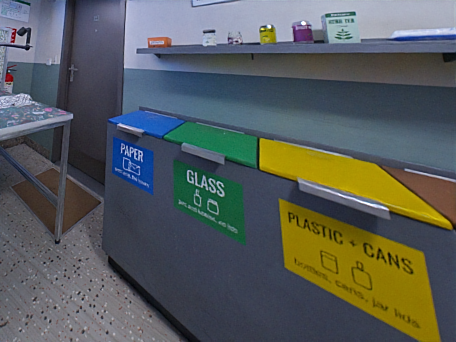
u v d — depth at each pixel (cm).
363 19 80.9
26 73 255.3
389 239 47.9
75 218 130.0
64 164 118.3
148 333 75.9
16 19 248.7
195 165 78.9
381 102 74.8
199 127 105.6
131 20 162.9
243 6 110.5
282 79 94.7
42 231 119.1
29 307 81.9
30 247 108.4
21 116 112.6
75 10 235.2
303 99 88.9
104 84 184.7
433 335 42.6
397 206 47.8
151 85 141.1
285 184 61.2
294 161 69.8
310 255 55.7
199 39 123.7
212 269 70.0
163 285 79.8
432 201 50.5
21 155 214.0
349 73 81.2
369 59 78.3
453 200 51.5
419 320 43.9
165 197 84.7
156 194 87.5
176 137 88.0
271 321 58.6
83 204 143.4
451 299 42.0
